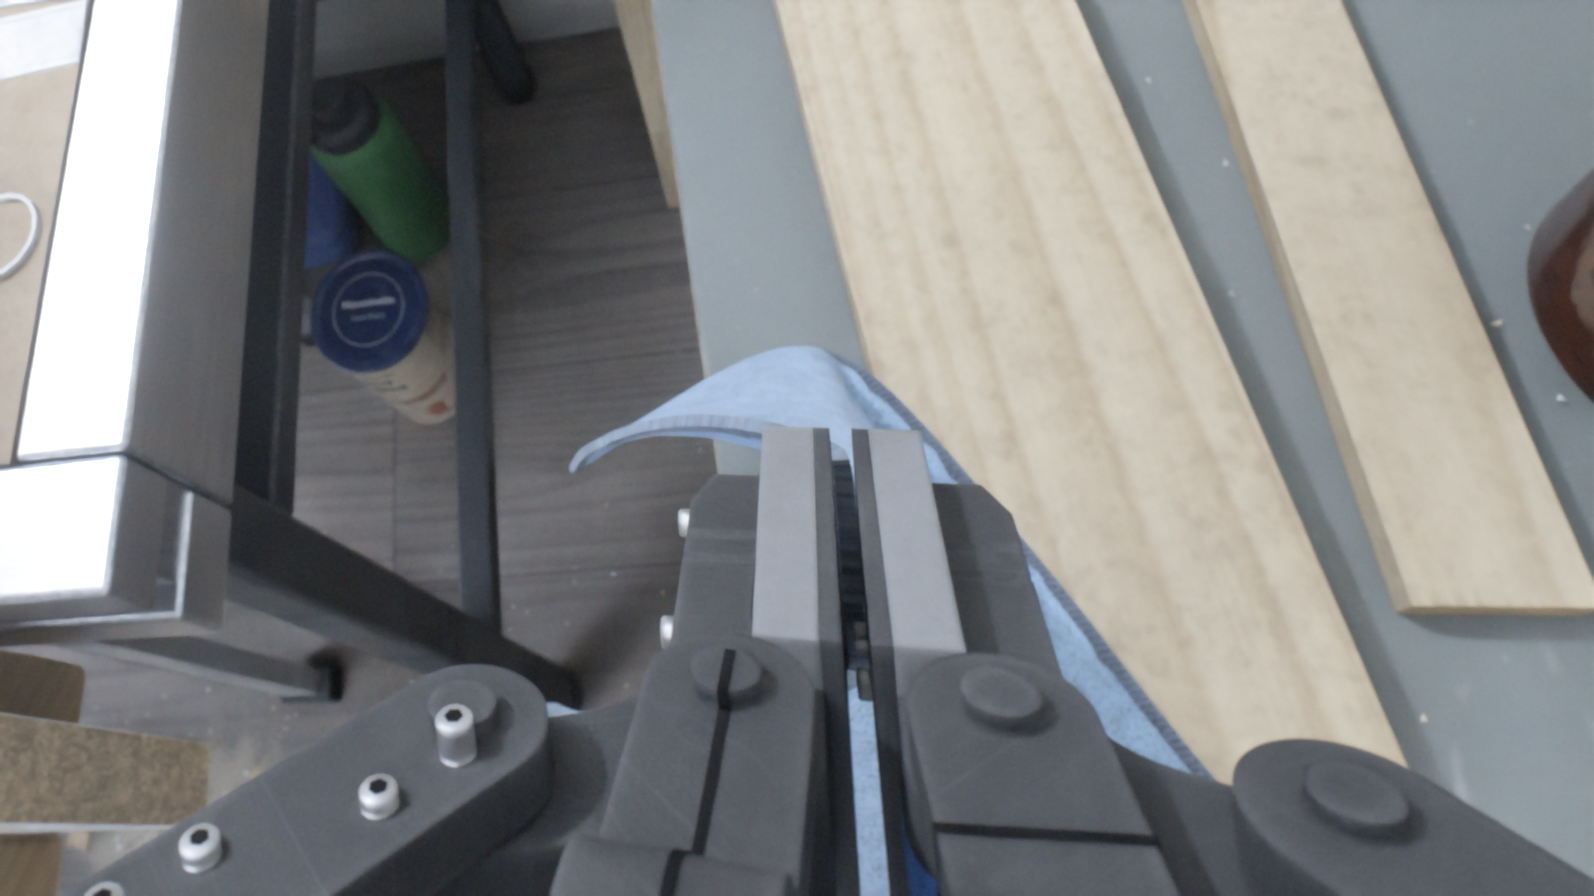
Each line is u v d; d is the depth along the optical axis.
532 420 1.137
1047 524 0.309
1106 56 0.391
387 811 0.079
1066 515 0.309
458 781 0.081
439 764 0.083
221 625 0.311
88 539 0.271
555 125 1.301
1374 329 0.319
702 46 0.434
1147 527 0.303
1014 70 0.377
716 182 0.405
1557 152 0.340
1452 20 0.367
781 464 0.118
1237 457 0.306
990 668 0.084
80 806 0.258
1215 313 0.342
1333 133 0.348
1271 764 0.075
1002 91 0.375
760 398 0.278
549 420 1.133
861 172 0.373
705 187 0.405
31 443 0.288
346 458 1.167
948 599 0.095
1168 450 0.311
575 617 1.036
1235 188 0.358
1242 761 0.075
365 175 1.094
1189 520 0.301
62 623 0.299
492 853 0.081
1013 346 0.334
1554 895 0.065
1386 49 0.368
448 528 1.105
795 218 0.391
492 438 0.890
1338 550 0.305
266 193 0.588
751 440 0.179
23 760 0.242
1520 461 0.295
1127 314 0.331
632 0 0.992
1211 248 0.351
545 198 1.258
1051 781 0.076
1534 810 0.270
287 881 0.075
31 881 0.314
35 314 0.307
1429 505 0.295
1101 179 0.352
